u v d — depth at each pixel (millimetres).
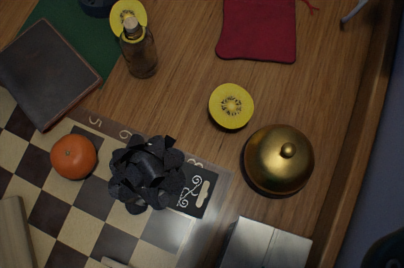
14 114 447
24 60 454
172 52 469
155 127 441
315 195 416
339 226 348
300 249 314
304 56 467
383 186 310
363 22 483
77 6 492
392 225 261
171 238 404
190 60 466
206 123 442
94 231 407
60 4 493
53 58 455
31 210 413
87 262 397
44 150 434
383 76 394
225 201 416
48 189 420
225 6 483
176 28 479
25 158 431
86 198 417
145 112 447
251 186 410
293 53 462
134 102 450
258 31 472
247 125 441
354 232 332
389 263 74
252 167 390
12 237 388
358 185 359
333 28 479
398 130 323
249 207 414
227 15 479
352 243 325
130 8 443
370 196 331
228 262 312
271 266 310
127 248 401
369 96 393
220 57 462
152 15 486
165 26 480
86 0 462
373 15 487
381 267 74
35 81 444
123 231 407
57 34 467
